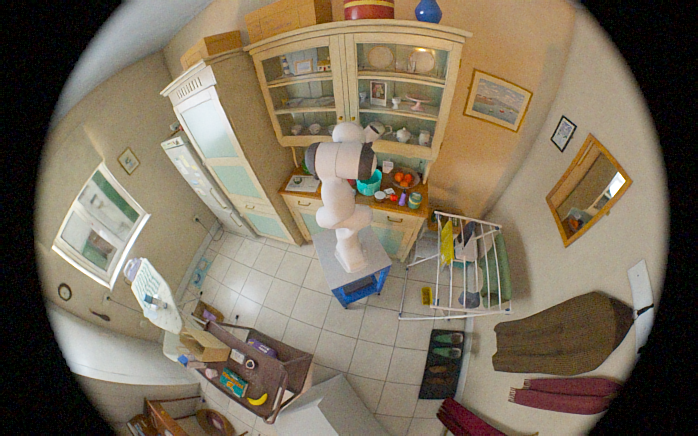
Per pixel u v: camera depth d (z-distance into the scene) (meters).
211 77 0.551
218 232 2.259
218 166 1.149
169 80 0.890
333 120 1.213
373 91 0.857
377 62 0.771
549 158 0.662
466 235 1.031
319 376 1.227
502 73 0.580
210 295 1.686
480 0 0.273
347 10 0.440
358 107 0.866
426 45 0.500
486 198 1.393
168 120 1.122
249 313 1.588
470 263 1.621
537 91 0.529
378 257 1.030
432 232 2.029
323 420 0.536
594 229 0.319
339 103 0.867
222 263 1.953
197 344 0.708
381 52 0.728
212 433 0.575
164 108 1.007
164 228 1.401
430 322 1.466
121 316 0.678
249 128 0.941
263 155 1.151
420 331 1.427
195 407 0.776
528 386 0.382
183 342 0.607
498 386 0.603
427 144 1.024
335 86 0.785
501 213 1.276
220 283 1.787
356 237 0.911
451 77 0.583
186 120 0.790
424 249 1.676
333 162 0.474
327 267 1.011
